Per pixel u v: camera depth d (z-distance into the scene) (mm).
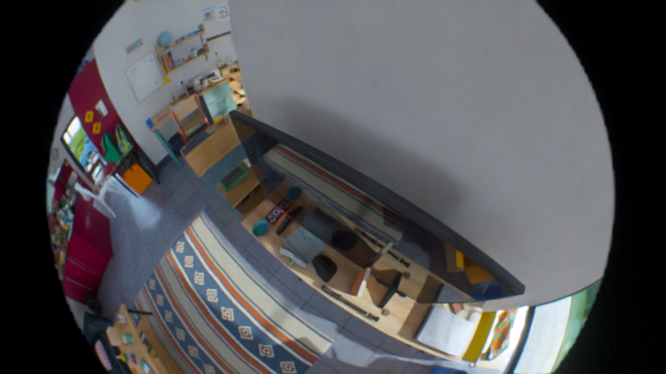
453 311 655
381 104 371
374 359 857
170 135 1710
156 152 1608
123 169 1094
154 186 1568
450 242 254
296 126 641
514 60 100
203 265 1160
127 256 1000
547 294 228
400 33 212
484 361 417
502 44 97
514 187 254
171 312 857
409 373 754
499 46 105
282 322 1000
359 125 463
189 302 959
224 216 1427
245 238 1333
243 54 470
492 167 278
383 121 405
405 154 436
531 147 173
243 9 285
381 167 530
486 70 160
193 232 1306
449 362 744
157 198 1474
